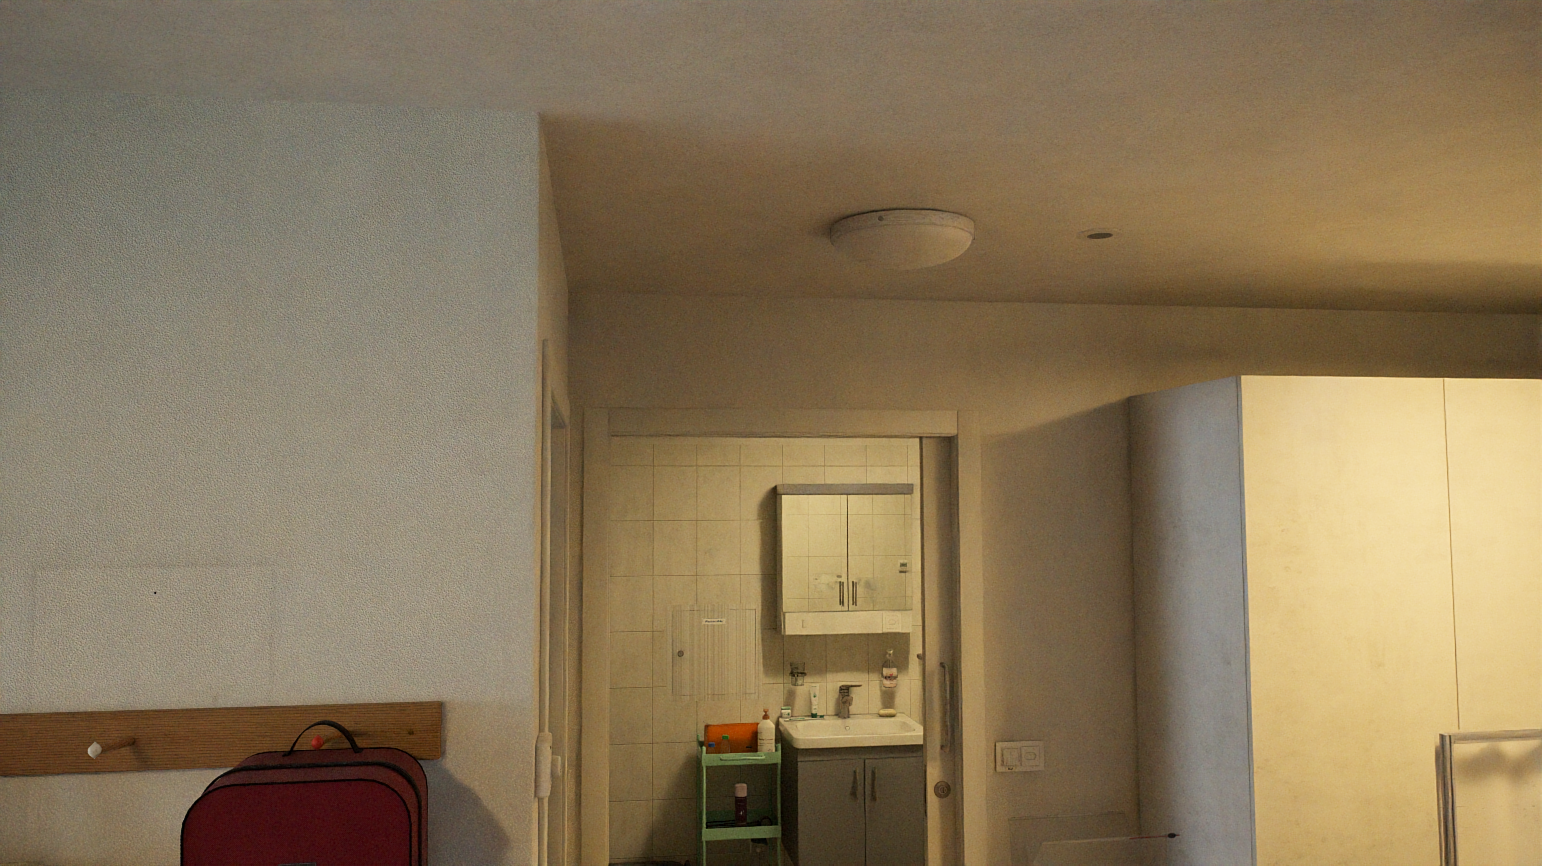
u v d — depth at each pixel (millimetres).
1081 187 2079
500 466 1622
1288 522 2731
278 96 1595
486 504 1615
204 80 1534
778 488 5071
